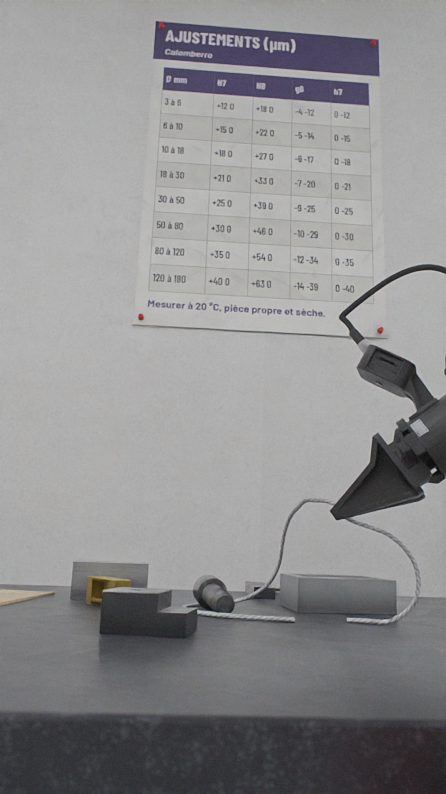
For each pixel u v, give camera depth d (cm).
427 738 23.4
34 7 114.3
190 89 112.1
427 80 116.3
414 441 47.0
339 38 116.9
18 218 104.3
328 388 100.9
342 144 111.5
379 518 96.6
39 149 107.6
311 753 23.0
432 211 109.9
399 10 119.7
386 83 115.5
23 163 106.7
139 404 98.2
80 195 106.0
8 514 93.0
